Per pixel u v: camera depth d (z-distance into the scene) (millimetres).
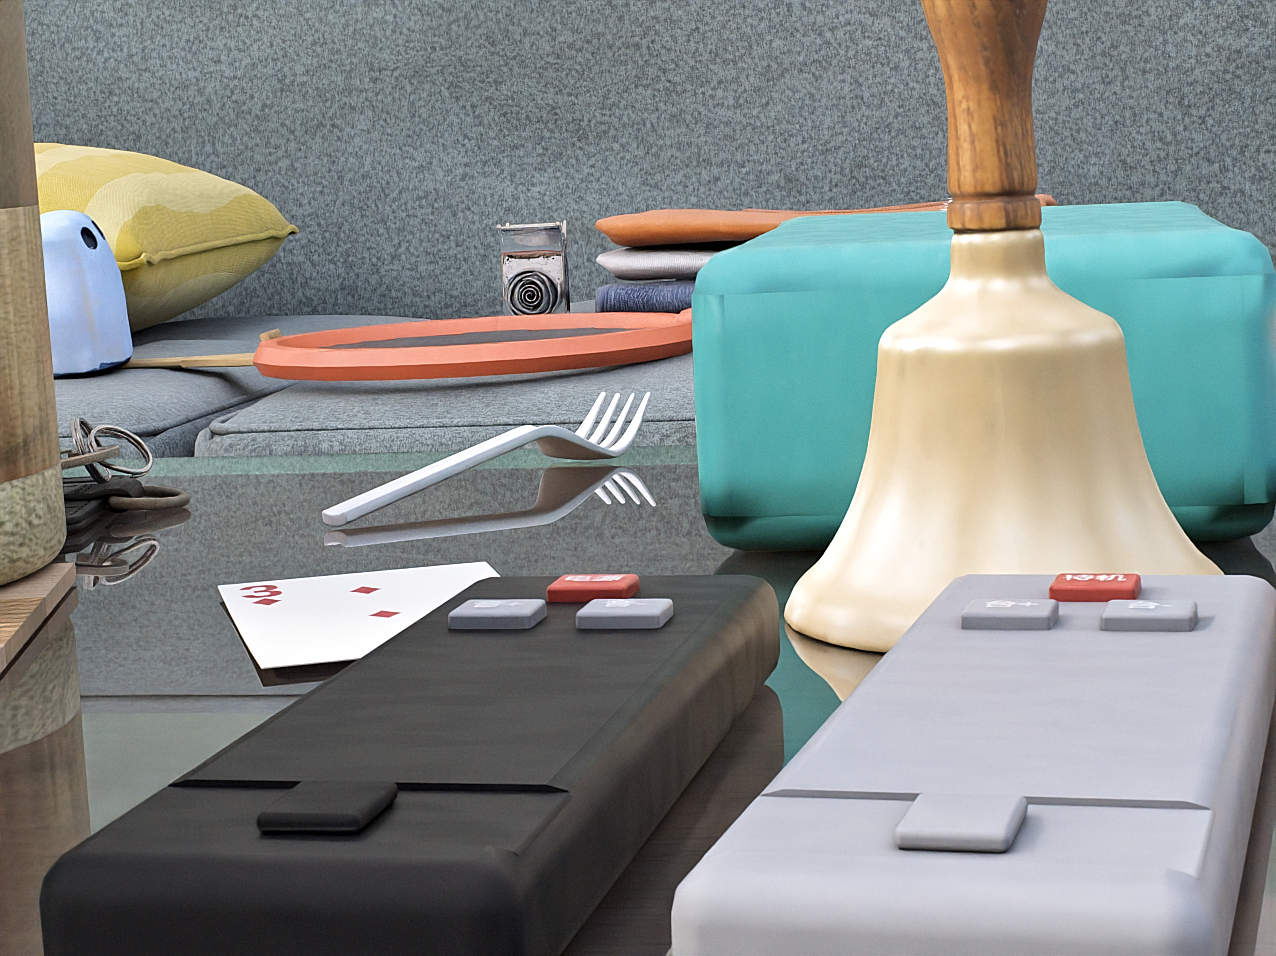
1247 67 1774
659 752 319
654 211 1646
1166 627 349
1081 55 1800
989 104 439
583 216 1893
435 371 1240
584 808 283
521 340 1348
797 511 523
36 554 513
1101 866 242
